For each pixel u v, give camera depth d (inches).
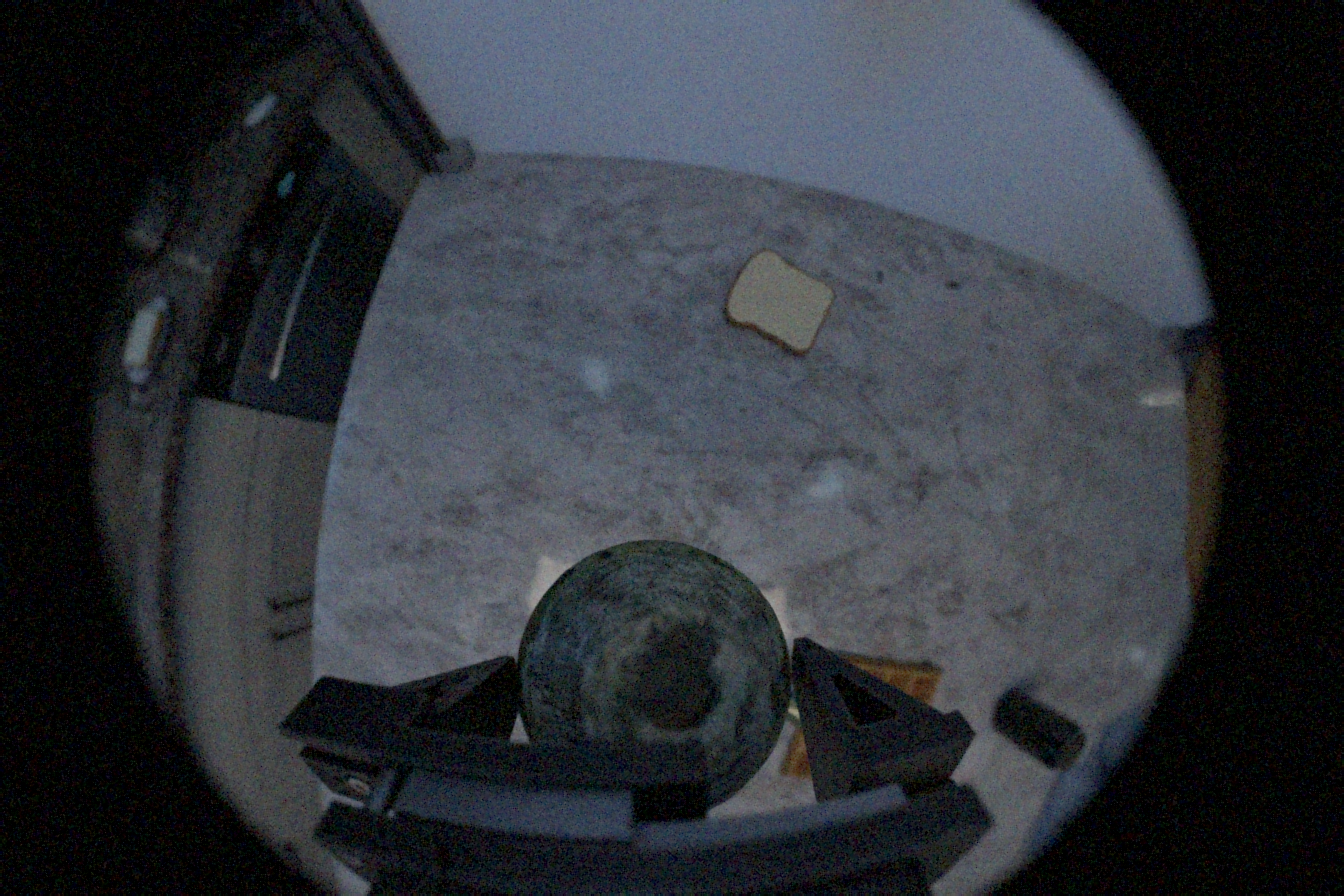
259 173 16.24
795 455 15.62
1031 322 16.36
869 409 15.83
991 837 12.45
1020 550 14.83
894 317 16.39
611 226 17.10
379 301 16.84
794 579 14.95
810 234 16.97
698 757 1.98
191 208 16.12
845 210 17.17
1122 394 15.78
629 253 16.89
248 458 20.93
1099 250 13.64
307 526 27.39
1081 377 15.94
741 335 16.31
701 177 17.45
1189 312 13.46
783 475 15.52
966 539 14.99
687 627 2.68
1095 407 15.70
